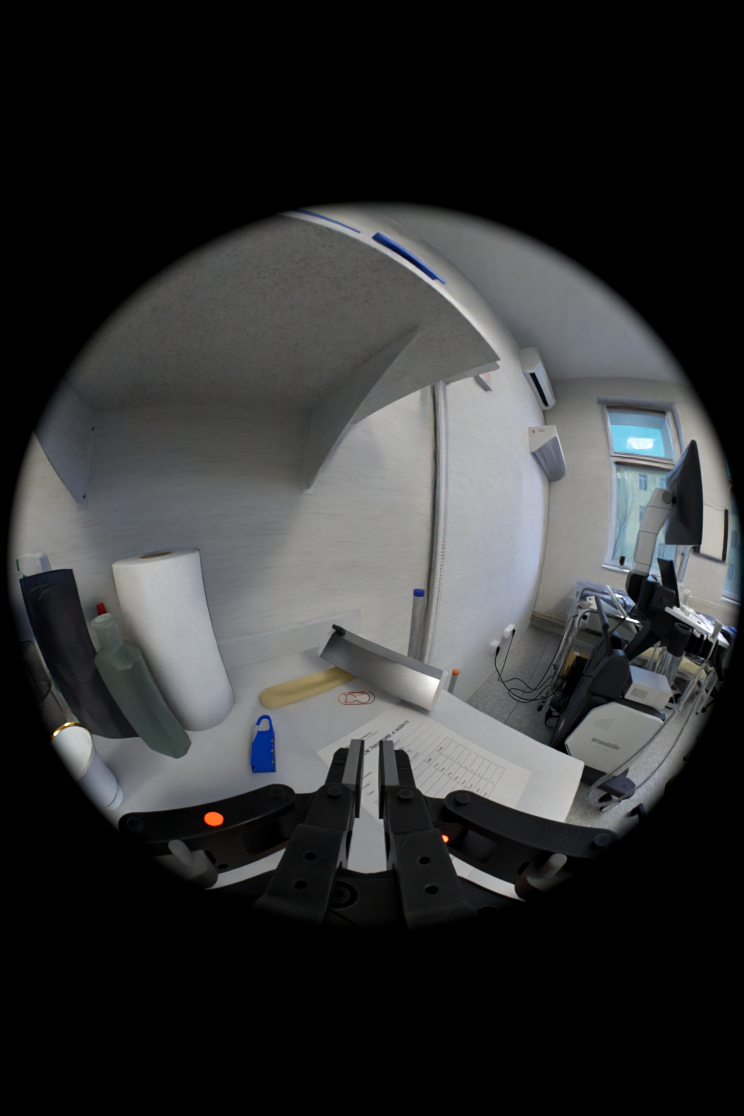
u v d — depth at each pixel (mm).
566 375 1201
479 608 934
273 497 325
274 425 293
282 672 325
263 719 220
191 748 139
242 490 290
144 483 186
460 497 661
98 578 151
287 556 362
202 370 139
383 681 285
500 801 109
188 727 160
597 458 1321
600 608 554
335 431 258
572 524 1725
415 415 477
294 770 157
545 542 2001
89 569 138
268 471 309
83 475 101
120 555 178
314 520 380
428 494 558
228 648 300
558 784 100
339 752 77
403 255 57
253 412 264
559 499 1802
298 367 188
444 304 87
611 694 405
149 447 175
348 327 127
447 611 738
